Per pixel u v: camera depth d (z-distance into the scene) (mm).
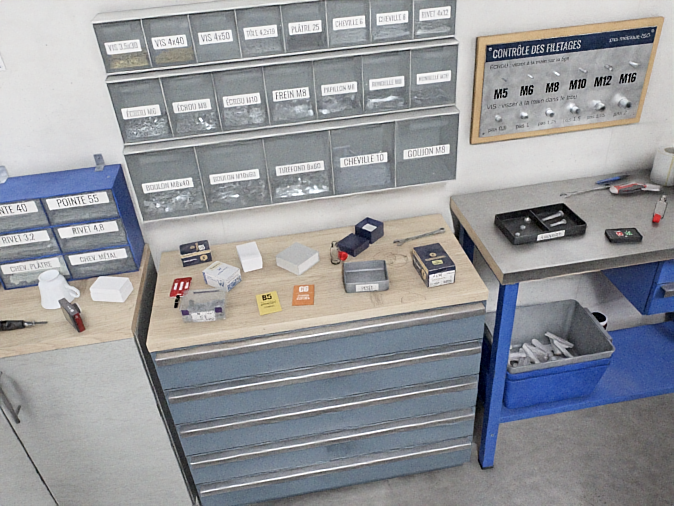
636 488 1941
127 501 1813
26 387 1495
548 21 1591
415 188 1819
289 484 1863
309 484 1879
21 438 1591
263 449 1718
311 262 1675
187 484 1843
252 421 1633
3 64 1432
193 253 1703
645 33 1622
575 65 1642
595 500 1915
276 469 1810
